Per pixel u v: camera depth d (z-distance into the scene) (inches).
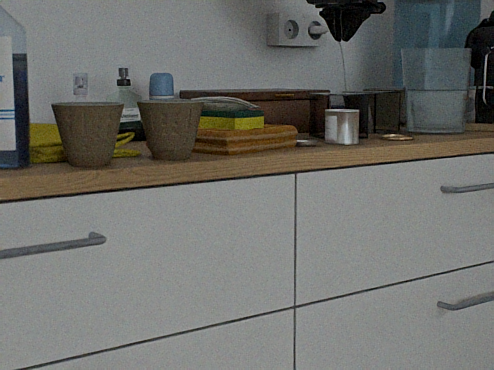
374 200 49.90
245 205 43.92
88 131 38.72
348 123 50.48
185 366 42.69
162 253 41.06
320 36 69.26
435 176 53.11
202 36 64.04
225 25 65.24
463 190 52.70
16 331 36.81
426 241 53.28
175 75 62.94
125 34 59.97
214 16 64.51
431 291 54.14
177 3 62.35
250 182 43.95
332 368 49.30
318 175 46.88
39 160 40.98
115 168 38.86
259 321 45.41
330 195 47.63
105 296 39.36
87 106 38.26
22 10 55.12
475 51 61.56
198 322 42.88
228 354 44.33
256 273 44.90
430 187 52.93
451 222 54.61
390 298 51.77
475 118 62.12
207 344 43.40
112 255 39.35
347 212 48.62
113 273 39.49
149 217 40.37
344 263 48.94
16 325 36.78
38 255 37.05
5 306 36.36
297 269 46.70
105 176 38.39
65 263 37.90
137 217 39.95
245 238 44.16
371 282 50.54
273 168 44.50
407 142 52.30
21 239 36.47
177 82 63.12
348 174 48.32
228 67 65.86
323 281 48.05
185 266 41.99
